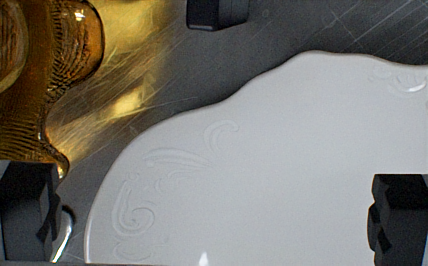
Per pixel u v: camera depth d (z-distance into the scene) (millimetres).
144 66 355
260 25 338
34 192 150
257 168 337
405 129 311
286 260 347
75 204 379
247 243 350
